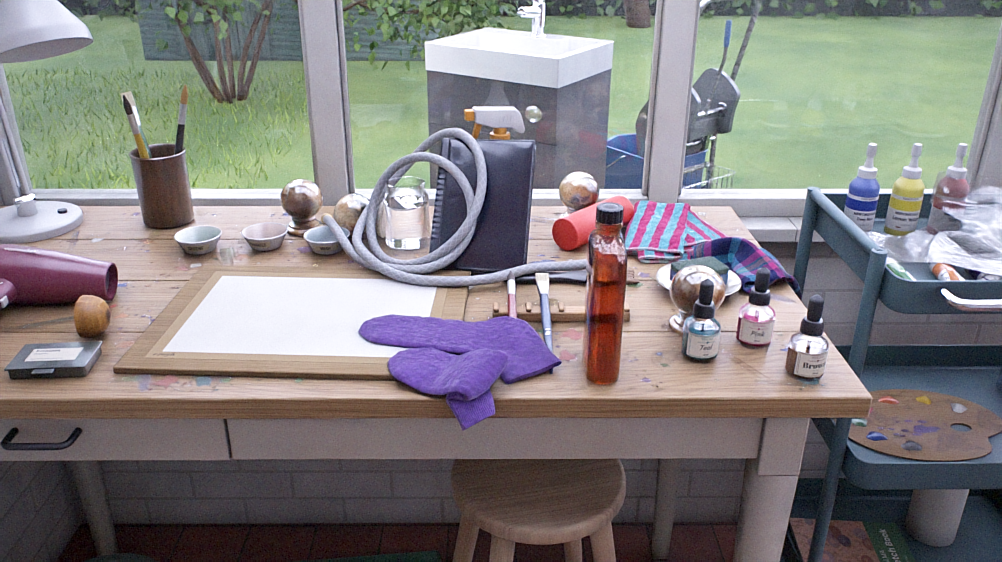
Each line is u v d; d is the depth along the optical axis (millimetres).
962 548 1663
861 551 1610
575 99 2665
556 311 1168
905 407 1531
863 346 1266
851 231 1288
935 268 1296
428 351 1064
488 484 1264
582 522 1188
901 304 1198
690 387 1023
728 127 3157
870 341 1775
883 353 1650
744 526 1173
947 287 1182
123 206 1584
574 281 1279
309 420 1077
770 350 1104
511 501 1230
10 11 1166
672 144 1613
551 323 1170
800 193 1690
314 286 1252
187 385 1023
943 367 1662
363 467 1902
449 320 1141
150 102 5667
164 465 1896
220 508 1948
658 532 1834
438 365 1035
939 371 1651
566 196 1473
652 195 1656
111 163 4472
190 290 1240
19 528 1710
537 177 2705
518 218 1305
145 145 1475
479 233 1308
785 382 1033
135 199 1656
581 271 1299
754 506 1130
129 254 1380
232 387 1020
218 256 1374
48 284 1181
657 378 1041
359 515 1960
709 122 3161
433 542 1913
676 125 1597
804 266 1508
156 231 1472
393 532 1942
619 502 1235
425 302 1206
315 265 1343
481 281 1251
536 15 2797
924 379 1625
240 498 1937
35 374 1033
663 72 1555
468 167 1334
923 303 1193
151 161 1422
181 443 1087
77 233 1462
